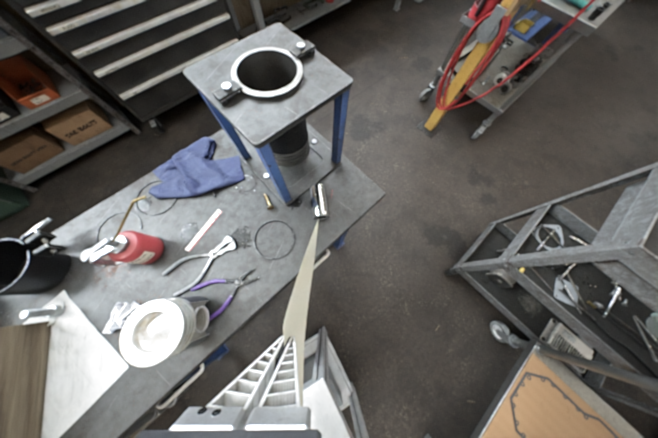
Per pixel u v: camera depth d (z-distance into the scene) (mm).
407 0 2526
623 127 1951
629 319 921
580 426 928
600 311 919
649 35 2463
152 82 1425
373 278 1404
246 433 68
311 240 337
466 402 1190
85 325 511
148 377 482
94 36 1133
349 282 1390
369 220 1544
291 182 668
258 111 380
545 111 1985
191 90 1653
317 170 677
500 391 988
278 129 368
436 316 1338
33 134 1355
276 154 561
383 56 2166
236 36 1600
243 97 390
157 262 570
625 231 599
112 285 546
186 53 1463
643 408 893
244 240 599
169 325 421
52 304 525
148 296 540
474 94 1622
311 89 403
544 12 1105
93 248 461
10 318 512
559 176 1738
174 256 577
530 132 1889
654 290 597
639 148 1872
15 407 418
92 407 461
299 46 411
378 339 1282
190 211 623
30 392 443
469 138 1840
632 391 1238
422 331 1306
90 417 455
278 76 476
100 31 1135
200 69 411
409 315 1334
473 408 1182
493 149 1809
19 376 436
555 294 946
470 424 1157
